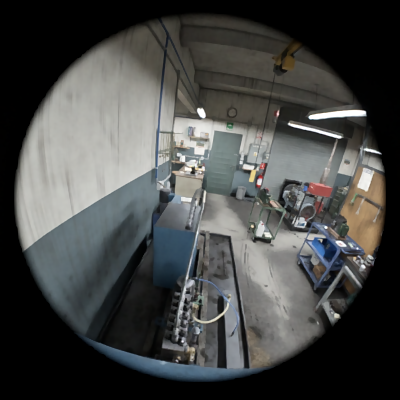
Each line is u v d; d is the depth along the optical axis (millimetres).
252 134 4847
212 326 896
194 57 2602
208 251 1425
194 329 598
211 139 4989
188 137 5016
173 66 1708
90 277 854
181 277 764
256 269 2503
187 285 729
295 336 1521
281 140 4812
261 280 2298
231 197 5492
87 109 653
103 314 1017
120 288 1282
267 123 4697
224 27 1605
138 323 848
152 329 766
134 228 1444
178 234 811
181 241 825
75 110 586
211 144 5043
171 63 1640
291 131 4698
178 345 514
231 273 1321
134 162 1243
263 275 2396
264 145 4935
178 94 2536
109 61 699
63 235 632
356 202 2149
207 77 3225
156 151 1608
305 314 1795
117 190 1055
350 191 2297
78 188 694
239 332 874
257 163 5004
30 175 442
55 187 563
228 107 4625
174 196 1270
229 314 933
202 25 1618
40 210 503
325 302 1750
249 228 3600
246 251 2901
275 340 1489
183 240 822
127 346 715
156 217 1938
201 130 4915
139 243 1629
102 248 960
